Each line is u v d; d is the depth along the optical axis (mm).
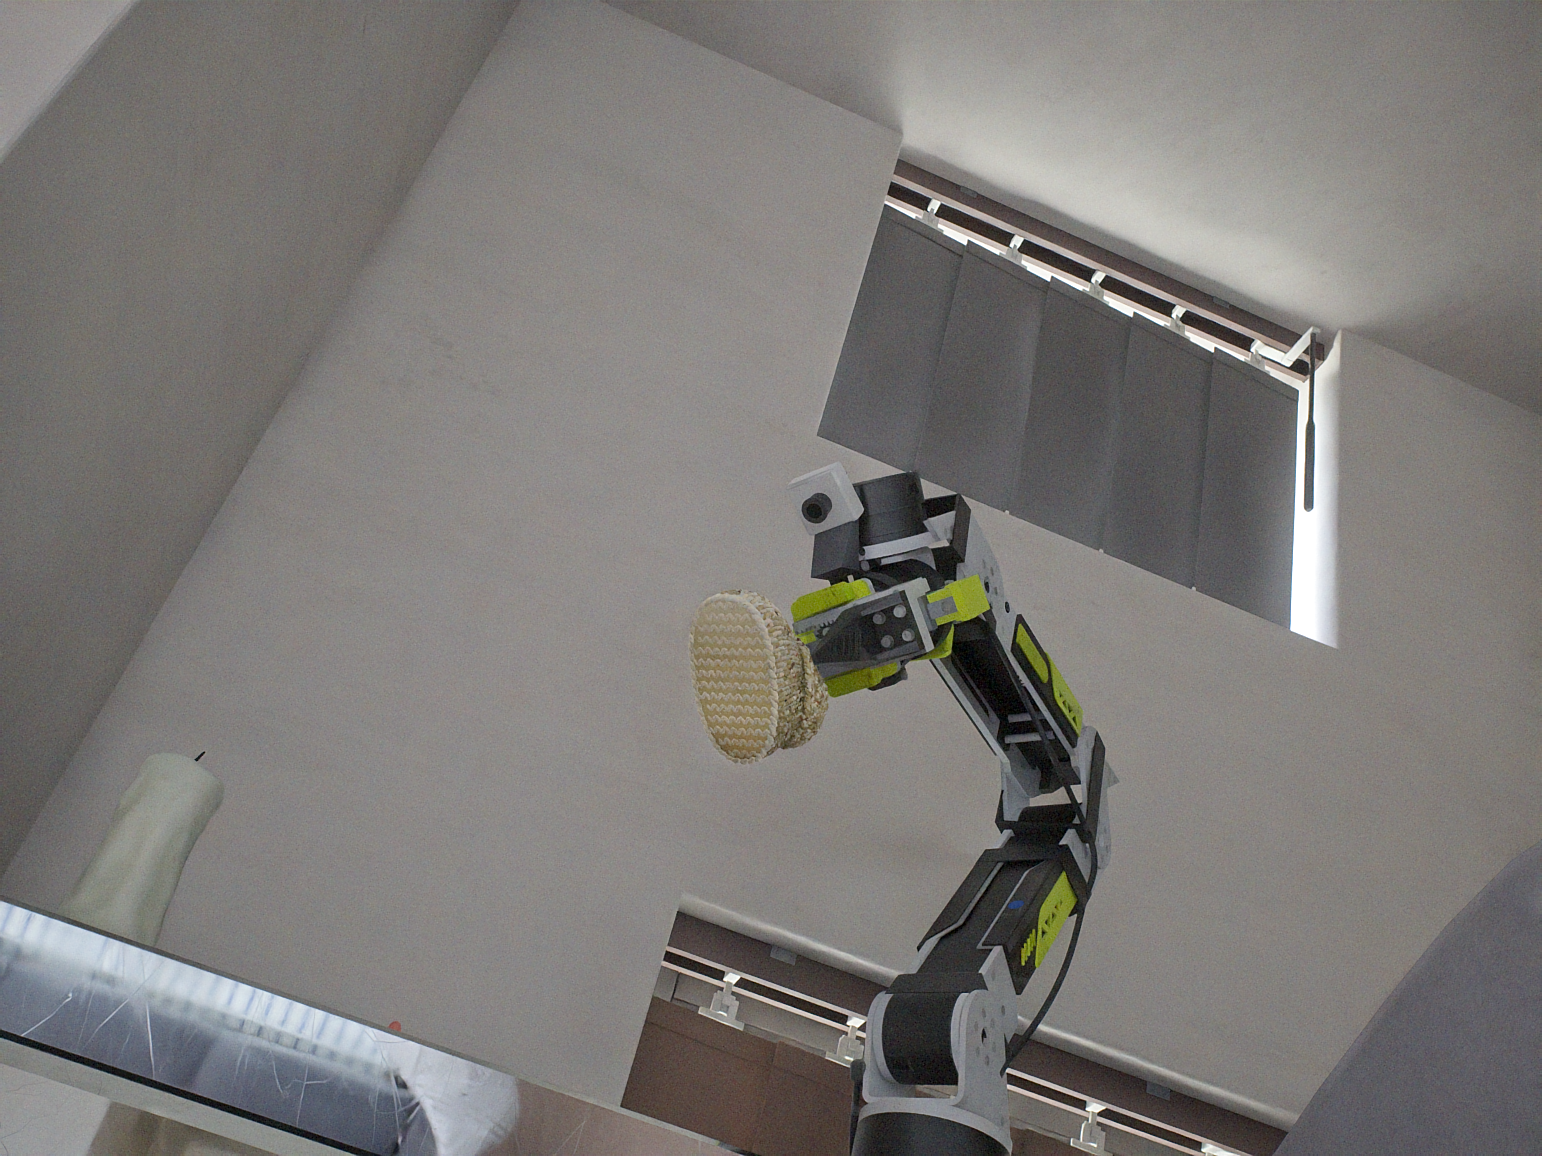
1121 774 1475
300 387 1407
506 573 1373
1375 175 1784
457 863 1218
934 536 1002
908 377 1746
